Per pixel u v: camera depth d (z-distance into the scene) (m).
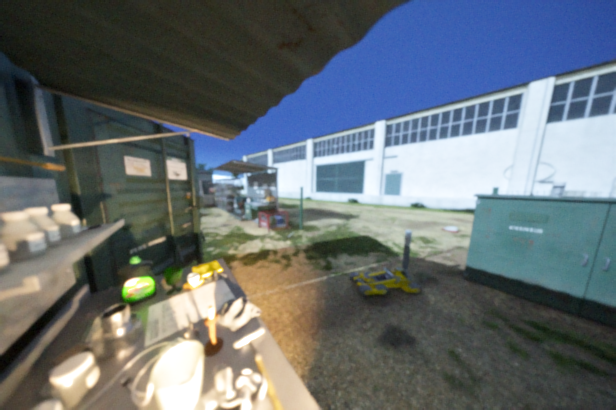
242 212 5.064
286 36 0.359
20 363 0.397
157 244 1.596
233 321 0.554
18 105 0.596
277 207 4.611
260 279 1.912
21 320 0.448
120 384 0.389
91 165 0.995
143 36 0.387
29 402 0.357
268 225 3.811
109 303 0.657
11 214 0.345
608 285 1.269
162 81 0.563
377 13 0.309
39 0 0.336
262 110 0.699
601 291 1.292
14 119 0.575
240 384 0.364
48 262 0.354
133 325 0.488
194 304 0.651
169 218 1.704
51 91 0.641
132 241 1.324
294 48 0.386
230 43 0.389
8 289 0.262
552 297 1.467
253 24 0.339
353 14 0.308
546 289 1.489
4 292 0.257
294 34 0.357
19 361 0.396
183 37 0.394
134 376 0.406
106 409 0.346
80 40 0.421
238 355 0.456
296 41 0.371
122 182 1.295
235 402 0.328
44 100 0.668
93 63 0.491
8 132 0.508
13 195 0.460
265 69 0.460
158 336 0.513
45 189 0.575
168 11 0.326
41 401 0.359
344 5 0.294
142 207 1.469
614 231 1.236
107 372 0.414
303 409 0.346
